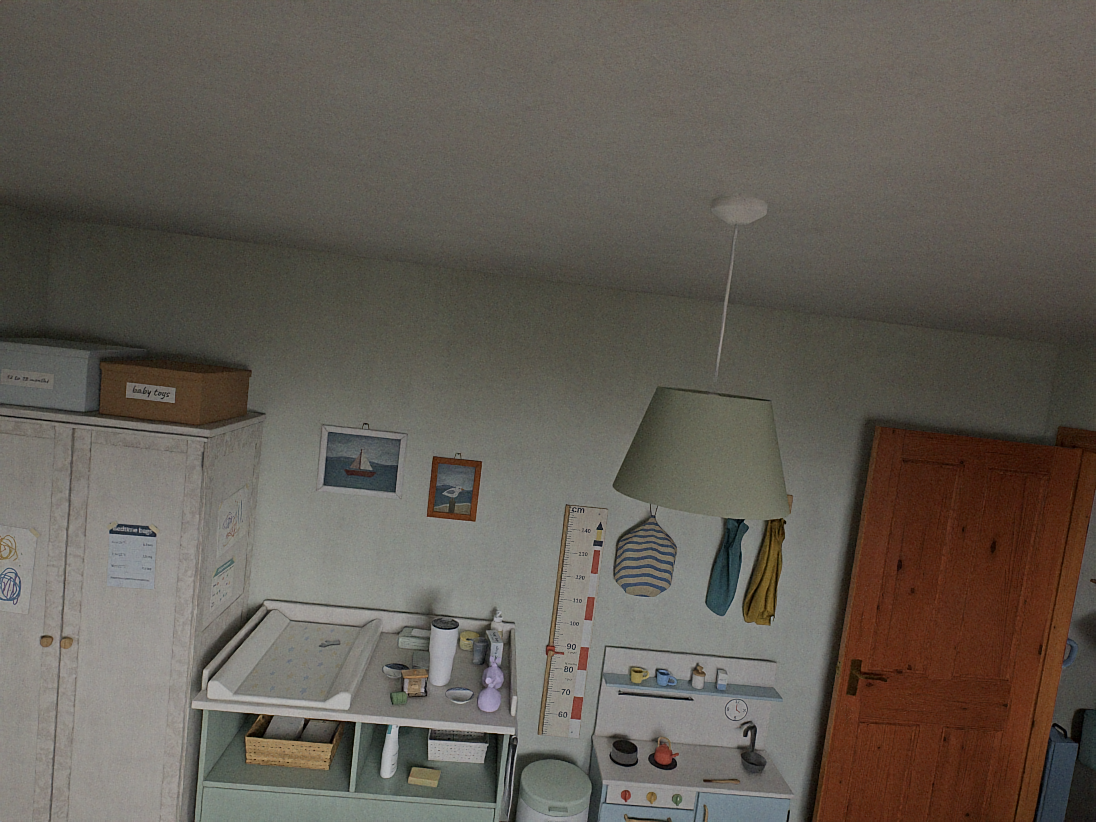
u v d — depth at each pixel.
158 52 0.804
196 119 1.069
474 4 0.600
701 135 0.867
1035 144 0.766
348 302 2.824
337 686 2.353
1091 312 1.964
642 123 0.849
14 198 2.278
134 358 2.635
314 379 2.845
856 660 2.830
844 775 2.880
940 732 2.901
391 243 2.281
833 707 2.858
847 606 2.837
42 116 1.163
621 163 1.033
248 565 2.838
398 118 0.944
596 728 3.009
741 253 1.682
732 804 2.753
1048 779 3.186
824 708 3.101
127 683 2.353
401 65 0.756
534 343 2.881
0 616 2.309
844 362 2.961
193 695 2.418
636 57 0.667
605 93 0.767
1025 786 2.992
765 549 2.917
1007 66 0.598
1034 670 2.912
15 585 2.300
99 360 2.393
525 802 2.718
